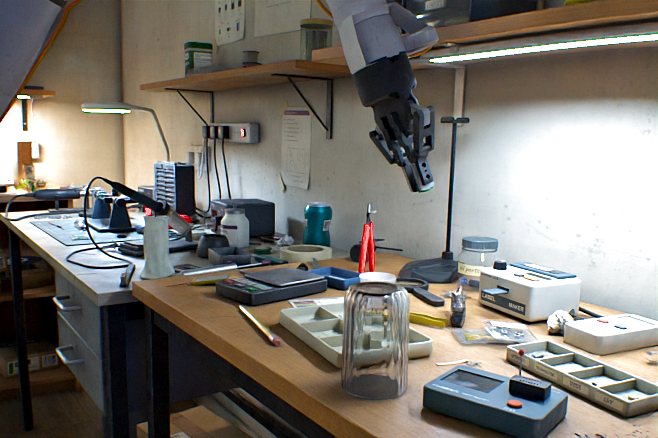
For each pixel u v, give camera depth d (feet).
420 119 2.488
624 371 2.076
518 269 3.016
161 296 3.103
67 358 4.435
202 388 4.030
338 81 4.892
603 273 3.161
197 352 2.885
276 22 5.583
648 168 2.929
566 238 3.323
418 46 2.620
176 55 7.553
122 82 9.354
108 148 9.391
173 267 4.044
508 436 1.718
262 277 3.192
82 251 4.560
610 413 1.871
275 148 5.775
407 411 1.860
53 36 2.118
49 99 8.823
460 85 3.831
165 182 6.121
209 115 6.908
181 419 6.214
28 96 8.053
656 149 2.890
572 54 3.214
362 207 4.755
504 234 3.658
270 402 2.329
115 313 3.522
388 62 2.536
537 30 2.567
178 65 7.525
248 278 3.242
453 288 3.410
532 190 3.477
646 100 2.910
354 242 4.872
